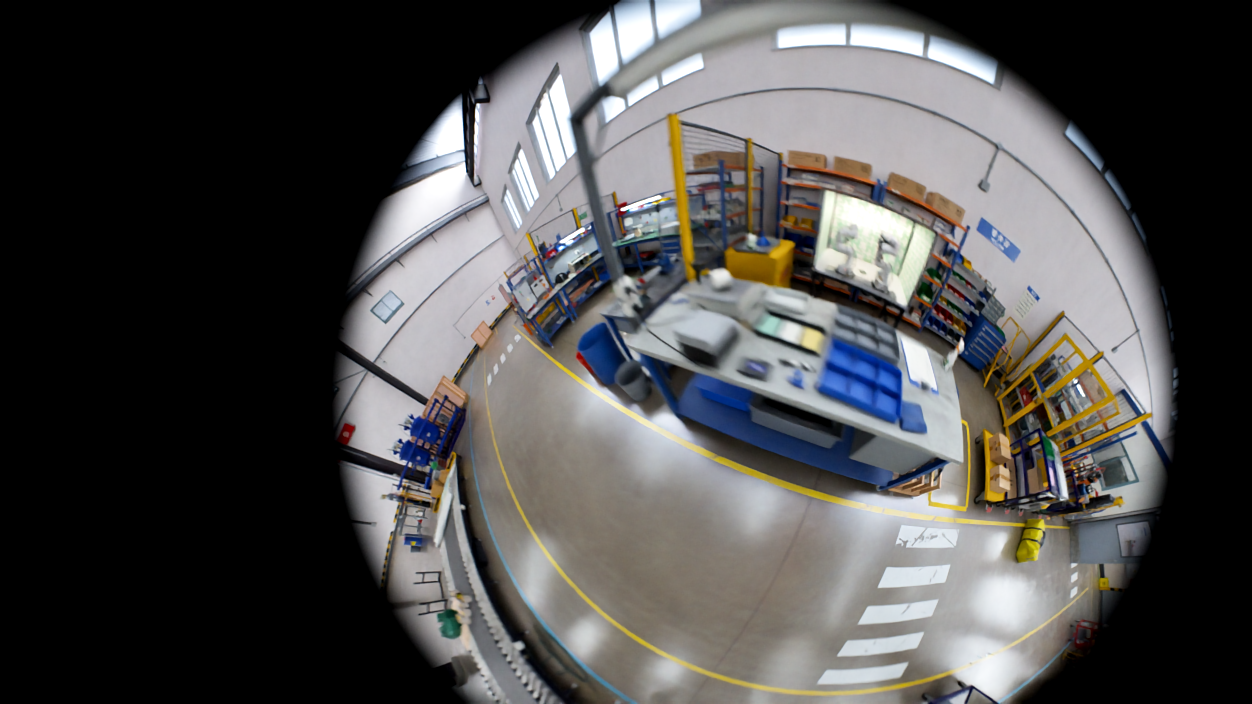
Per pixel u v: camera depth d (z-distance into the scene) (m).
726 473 1.502
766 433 1.490
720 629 0.783
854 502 1.359
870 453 1.039
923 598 0.701
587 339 1.632
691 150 1.302
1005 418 1.507
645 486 1.413
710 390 1.480
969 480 1.267
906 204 1.225
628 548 1.114
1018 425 1.333
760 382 0.812
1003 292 1.074
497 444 1.322
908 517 1.222
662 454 1.558
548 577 0.666
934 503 1.237
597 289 3.215
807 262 2.749
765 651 0.644
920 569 0.905
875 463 1.117
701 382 1.514
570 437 1.567
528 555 0.705
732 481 1.472
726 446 1.609
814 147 1.031
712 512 1.347
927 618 0.533
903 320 2.542
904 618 0.629
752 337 0.933
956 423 0.704
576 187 1.572
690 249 1.178
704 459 1.553
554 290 2.015
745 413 1.567
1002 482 0.837
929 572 0.854
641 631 0.645
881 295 1.531
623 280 0.735
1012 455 1.096
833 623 0.774
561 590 0.641
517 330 3.135
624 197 2.142
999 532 0.755
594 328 1.639
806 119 0.643
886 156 0.749
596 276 3.079
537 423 1.608
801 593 0.986
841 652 0.552
